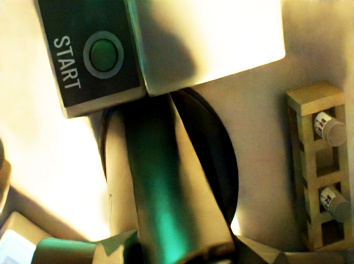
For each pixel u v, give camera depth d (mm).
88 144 398
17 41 366
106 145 373
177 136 292
